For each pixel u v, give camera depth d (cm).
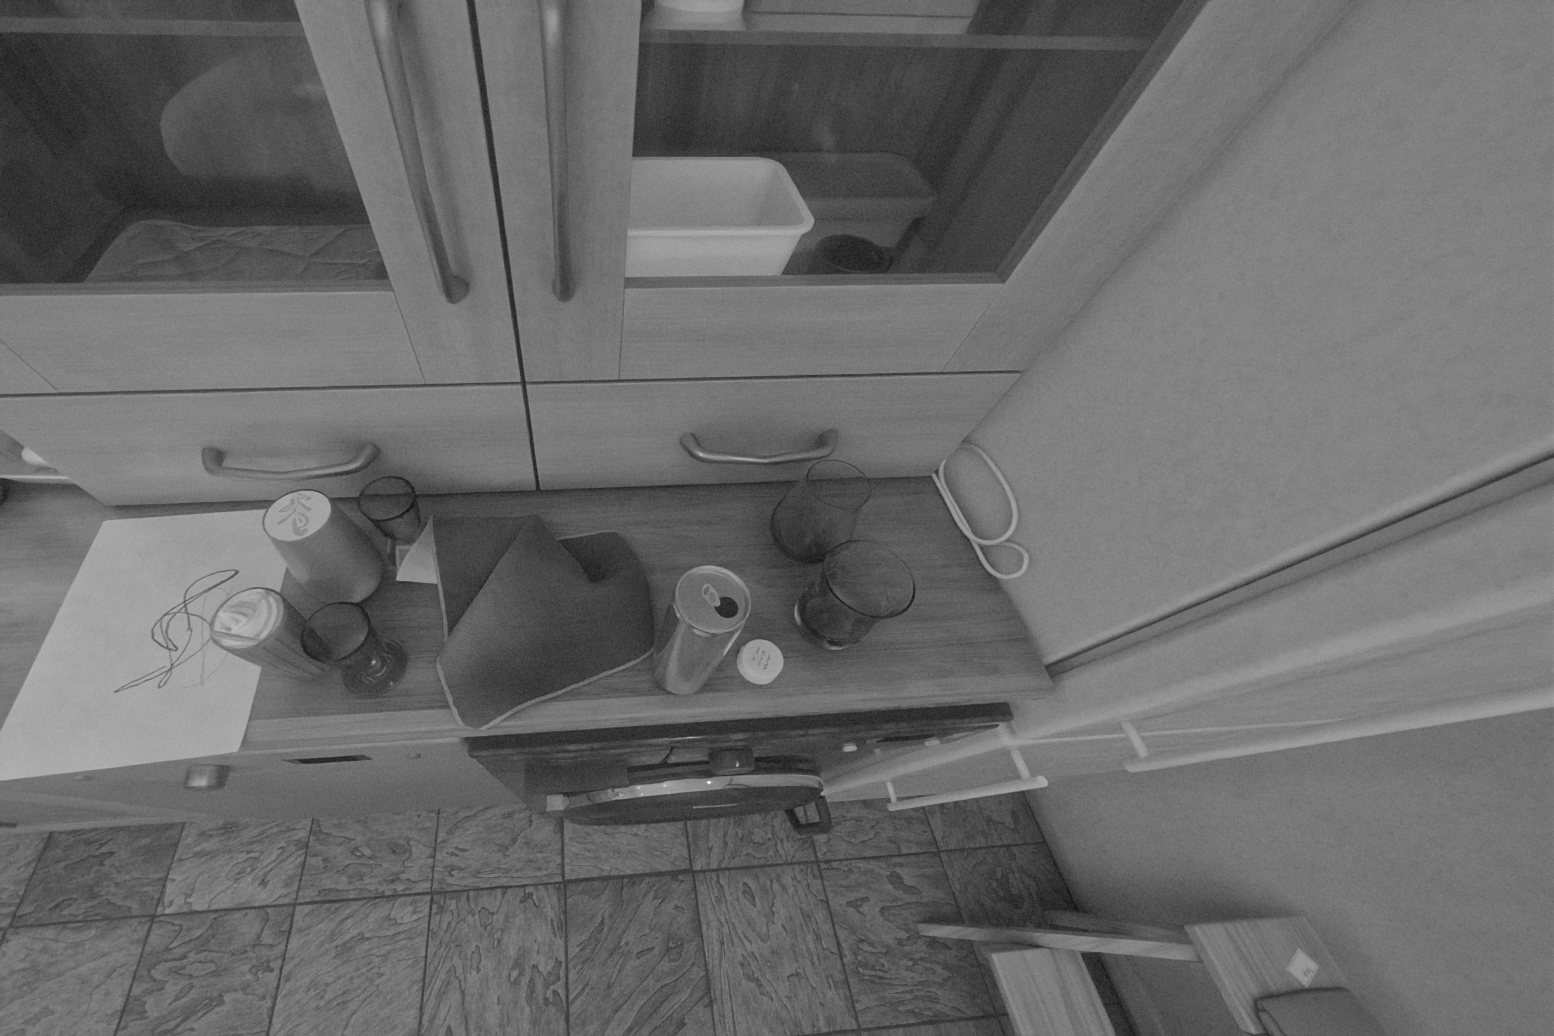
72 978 105.2
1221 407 36.9
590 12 26.5
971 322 44.4
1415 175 28.1
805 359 46.5
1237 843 87.2
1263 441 34.7
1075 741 58.4
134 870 115.3
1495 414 26.0
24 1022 101.4
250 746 45.4
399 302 39.2
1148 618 42.5
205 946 108.5
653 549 56.8
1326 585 32.1
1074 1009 88.4
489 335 42.2
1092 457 46.2
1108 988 108.9
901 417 53.9
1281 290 33.5
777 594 54.2
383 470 55.4
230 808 89.6
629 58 28.1
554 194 30.2
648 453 56.0
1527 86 24.7
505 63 27.9
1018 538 54.2
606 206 34.4
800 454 53.0
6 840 117.7
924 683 49.4
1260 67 30.4
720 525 58.8
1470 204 26.4
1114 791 107.1
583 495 60.6
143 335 40.1
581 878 116.9
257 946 108.7
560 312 40.9
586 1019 103.9
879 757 73.5
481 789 90.8
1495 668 38.8
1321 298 31.8
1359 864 73.5
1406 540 29.2
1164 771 97.7
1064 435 48.7
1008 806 127.4
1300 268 32.6
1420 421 28.3
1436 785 66.5
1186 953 77.6
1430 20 27.4
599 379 46.9
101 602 51.5
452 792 91.6
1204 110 32.1
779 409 51.7
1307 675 36.3
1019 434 53.6
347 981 106.1
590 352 44.3
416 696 47.4
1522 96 24.9
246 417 47.8
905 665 50.4
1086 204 36.5
